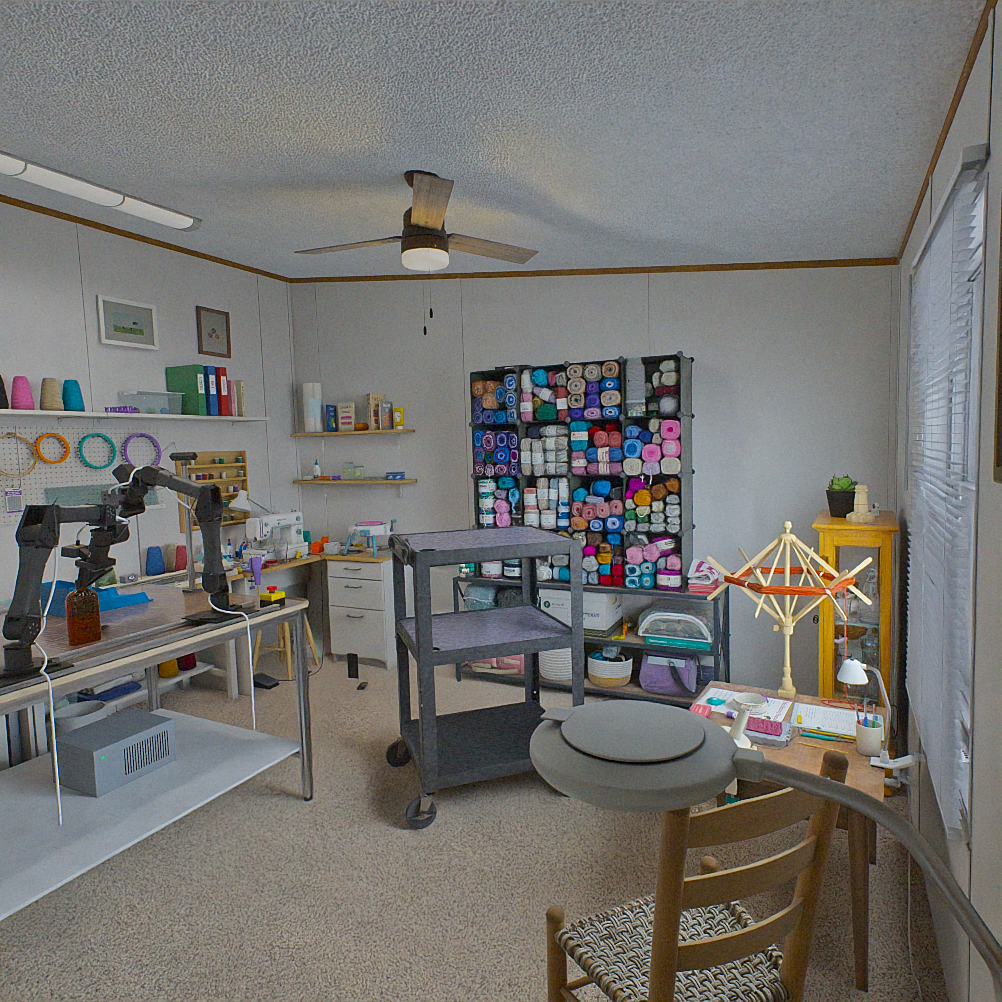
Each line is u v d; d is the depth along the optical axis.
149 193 3.028
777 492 3.545
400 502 4.643
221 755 2.675
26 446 3.319
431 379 4.445
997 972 0.460
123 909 2.128
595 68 1.665
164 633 2.288
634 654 3.976
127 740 2.471
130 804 2.326
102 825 2.202
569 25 1.493
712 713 2.213
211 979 1.834
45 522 1.904
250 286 4.591
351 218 3.179
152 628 2.280
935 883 0.472
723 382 3.620
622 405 3.508
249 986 1.804
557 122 1.982
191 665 3.877
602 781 0.498
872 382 3.308
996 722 1.202
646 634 3.524
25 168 2.695
